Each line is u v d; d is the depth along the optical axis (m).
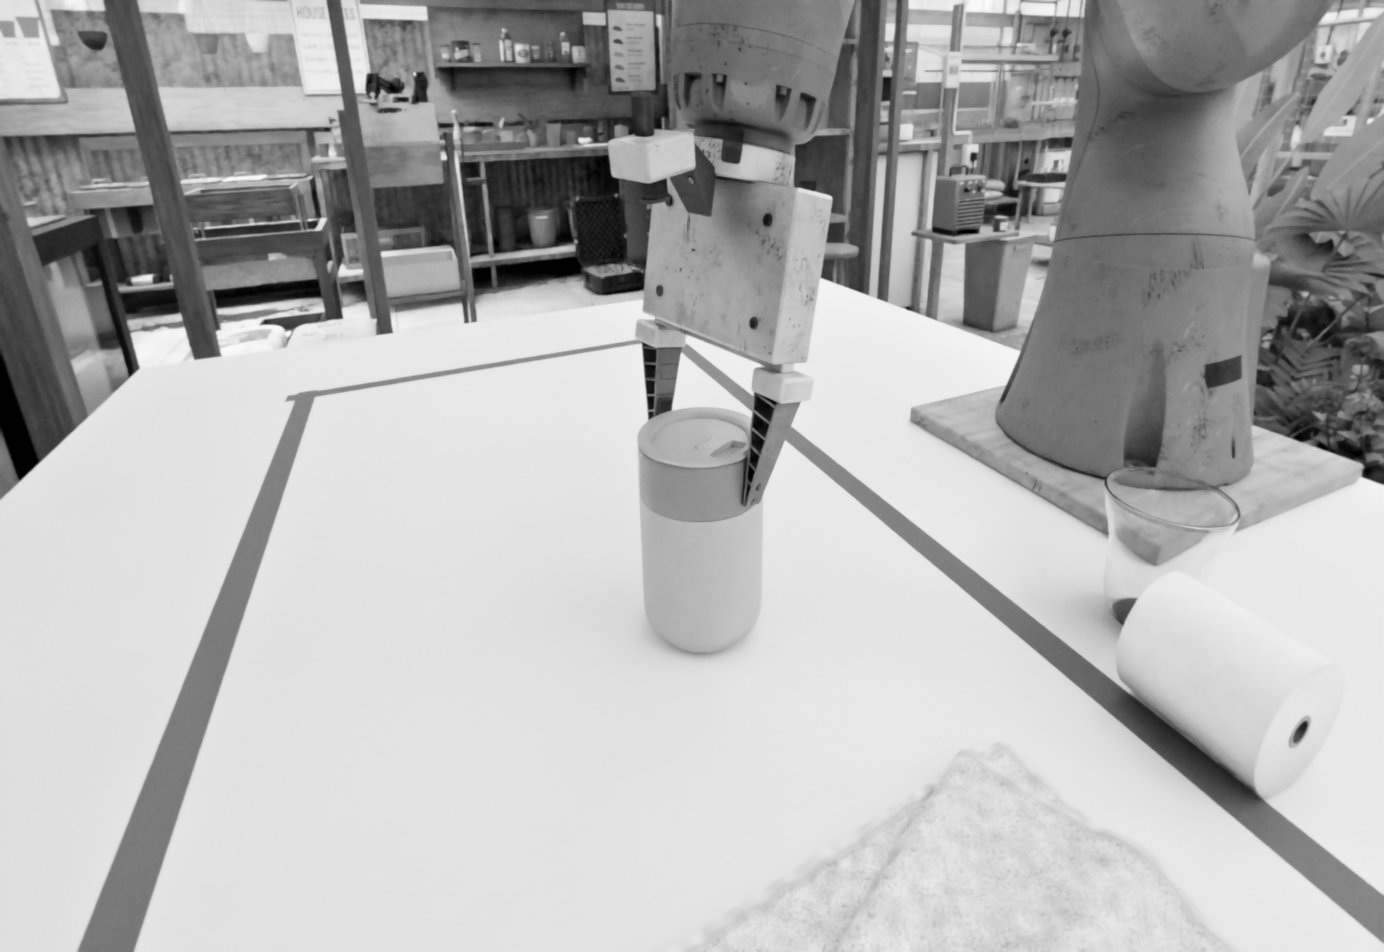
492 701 0.432
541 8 5.737
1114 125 0.642
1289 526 0.586
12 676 0.463
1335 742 0.388
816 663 0.454
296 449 0.776
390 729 0.414
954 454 0.723
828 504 0.638
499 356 1.064
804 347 0.402
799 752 0.392
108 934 0.312
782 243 0.375
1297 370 2.398
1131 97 0.635
